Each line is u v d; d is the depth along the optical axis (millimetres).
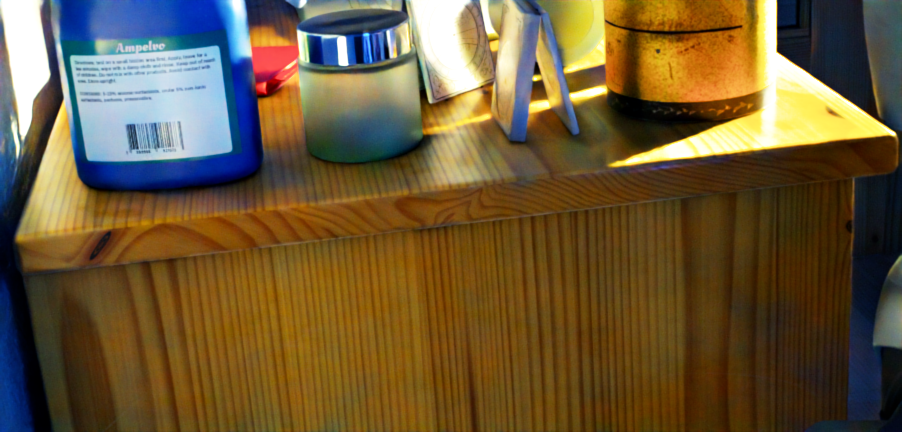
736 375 872
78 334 815
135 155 819
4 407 804
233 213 788
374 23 837
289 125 926
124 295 810
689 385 870
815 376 878
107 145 819
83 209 809
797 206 838
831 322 867
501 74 881
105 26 794
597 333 852
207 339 825
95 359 821
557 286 838
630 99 877
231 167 824
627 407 871
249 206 792
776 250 846
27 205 825
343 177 824
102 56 800
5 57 936
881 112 699
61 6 800
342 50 821
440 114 922
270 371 836
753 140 825
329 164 847
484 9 1044
